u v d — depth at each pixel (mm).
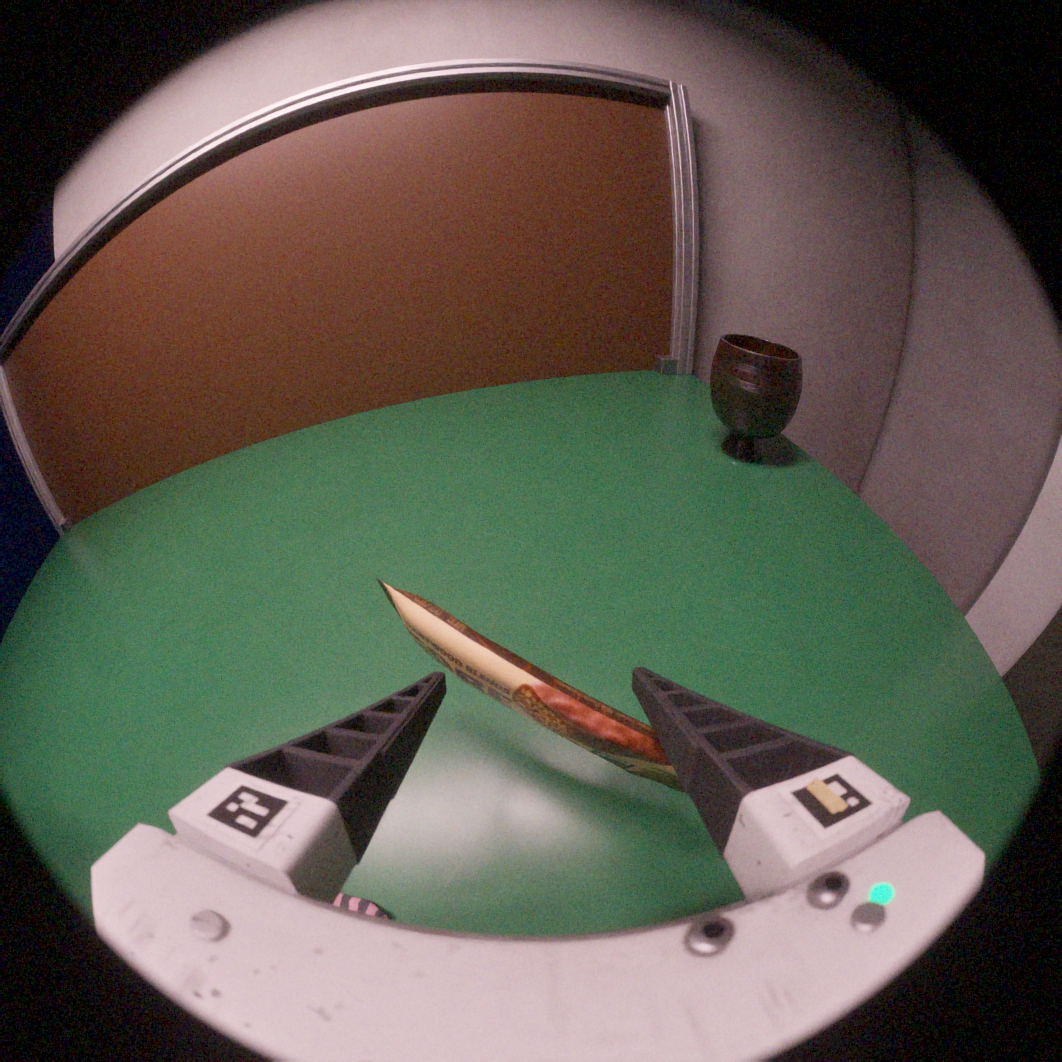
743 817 51
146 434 565
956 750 122
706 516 382
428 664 279
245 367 571
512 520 402
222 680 263
